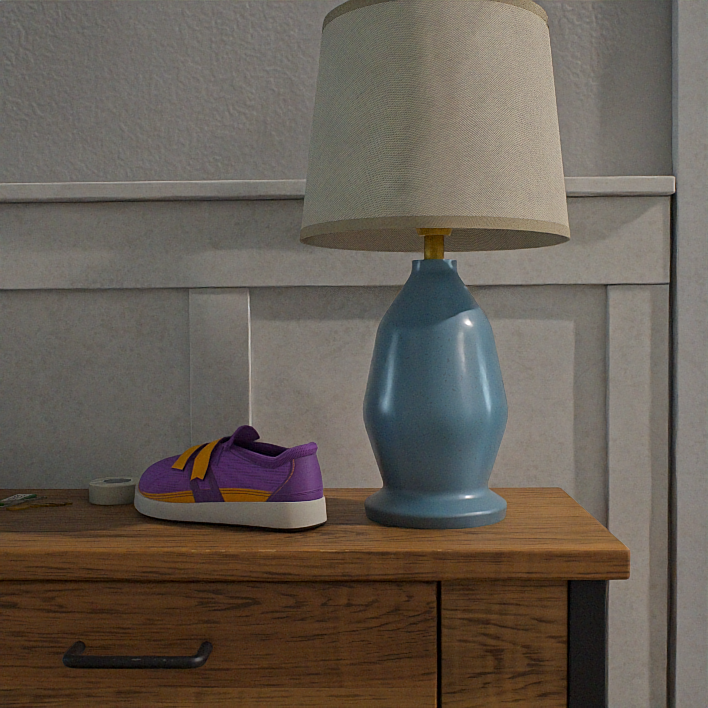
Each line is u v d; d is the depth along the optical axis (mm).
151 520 824
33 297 1012
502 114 734
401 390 787
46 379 1014
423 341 787
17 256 999
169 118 1006
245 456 794
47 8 1006
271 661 731
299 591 729
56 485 1018
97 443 1015
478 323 802
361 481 1010
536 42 766
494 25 738
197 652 710
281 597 730
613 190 964
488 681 732
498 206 725
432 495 795
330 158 767
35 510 871
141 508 835
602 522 1005
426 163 722
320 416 1009
